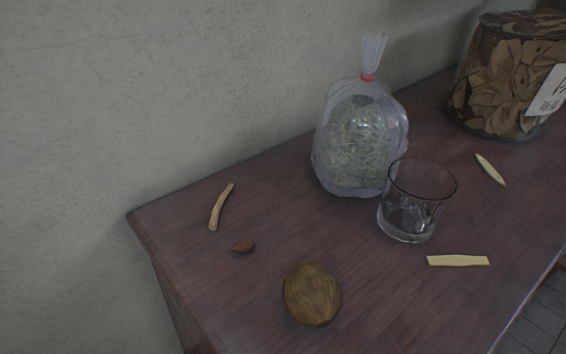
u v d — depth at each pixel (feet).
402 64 2.475
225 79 1.541
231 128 1.715
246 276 1.307
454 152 1.984
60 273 1.499
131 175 1.481
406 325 1.176
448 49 2.834
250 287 1.271
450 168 1.866
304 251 1.405
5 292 1.380
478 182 1.781
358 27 1.950
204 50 1.401
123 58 1.211
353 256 1.394
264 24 1.525
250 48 1.543
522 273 1.352
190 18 1.294
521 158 1.960
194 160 1.666
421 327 1.172
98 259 1.598
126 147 1.398
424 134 2.124
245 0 1.404
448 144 2.046
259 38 1.547
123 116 1.322
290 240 1.447
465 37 2.930
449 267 1.366
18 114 1.088
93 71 1.168
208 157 1.715
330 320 1.090
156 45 1.264
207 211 1.563
